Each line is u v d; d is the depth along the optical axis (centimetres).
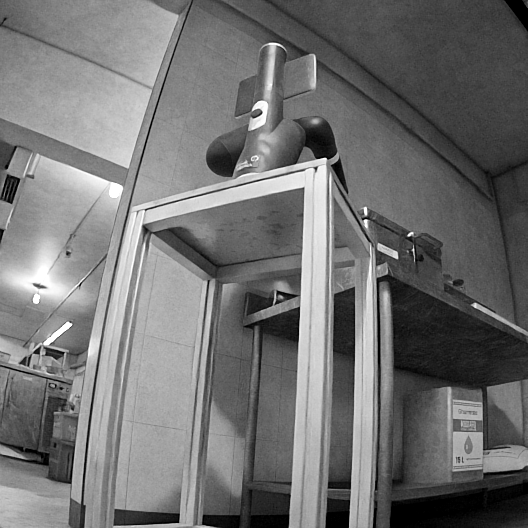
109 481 74.7
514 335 172.8
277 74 117.4
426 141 330.6
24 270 835.1
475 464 146.1
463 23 258.8
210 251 112.1
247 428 157.6
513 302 363.4
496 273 353.5
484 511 219.7
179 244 105.8
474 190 374.1
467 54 283.6
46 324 1198.4
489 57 281.7
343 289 136.4
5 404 363.6
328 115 259.6
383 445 109.7
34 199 587.1
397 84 322.6
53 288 918.0
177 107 188.9
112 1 302.7
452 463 139.6
